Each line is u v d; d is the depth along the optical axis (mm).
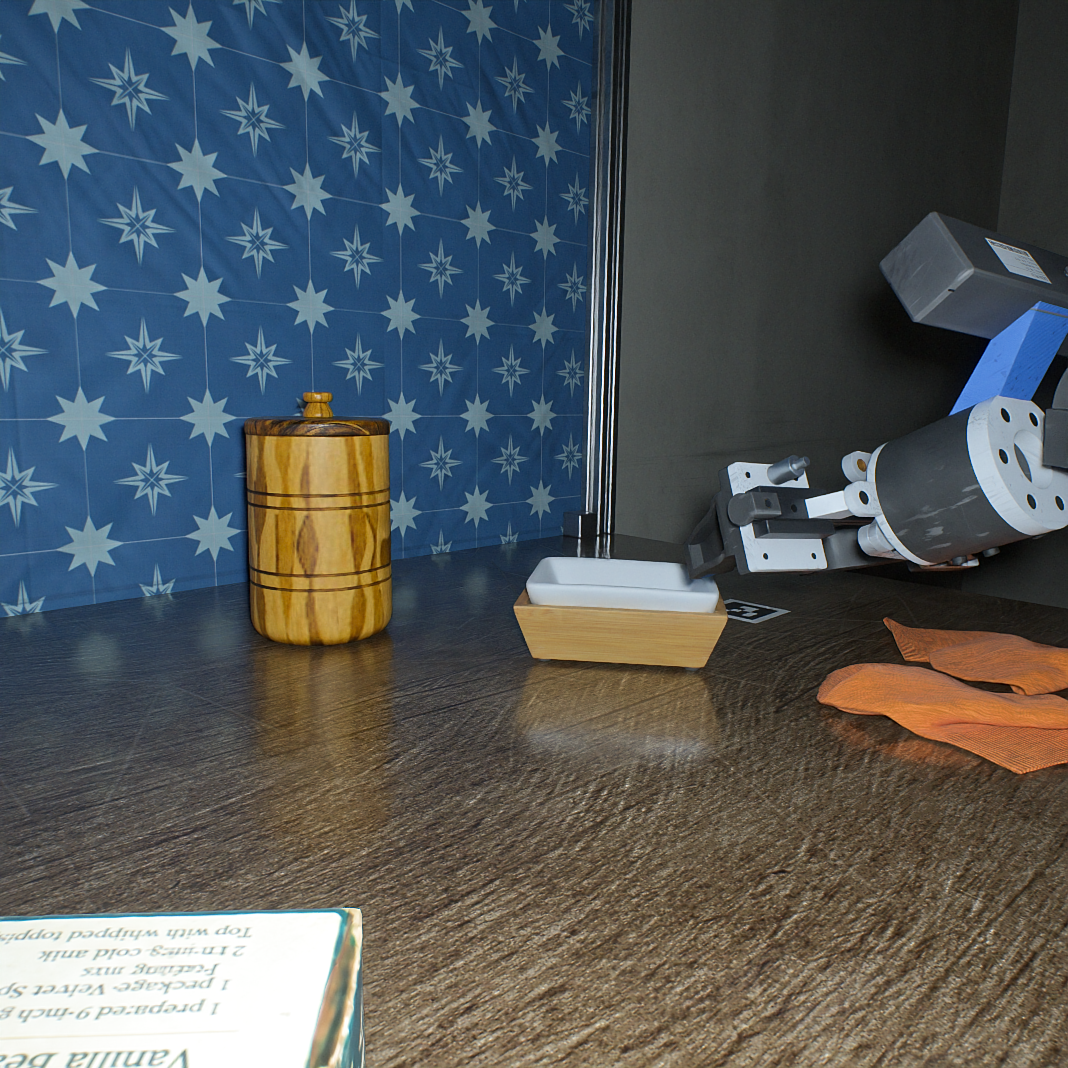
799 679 490
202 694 451
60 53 576
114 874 283
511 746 391
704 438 1297
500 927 258
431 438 833
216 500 691
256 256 688
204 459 679
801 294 1453
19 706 430
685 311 1221
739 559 348
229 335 681
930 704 412
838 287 1545
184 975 104
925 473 333
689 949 249
